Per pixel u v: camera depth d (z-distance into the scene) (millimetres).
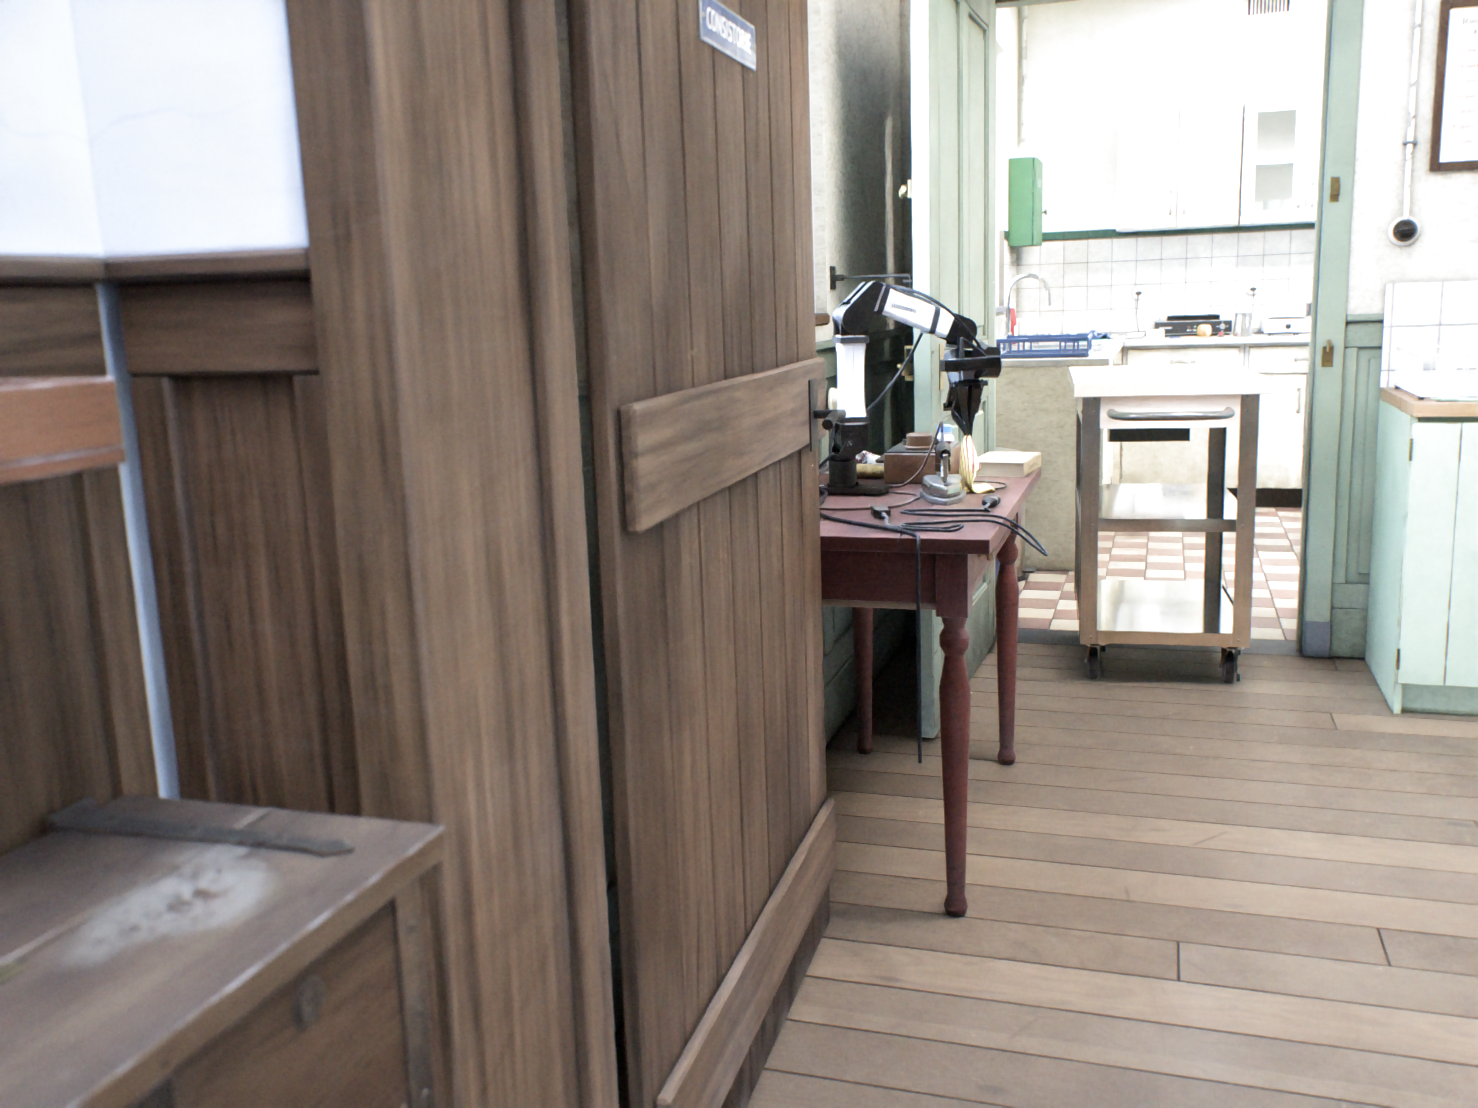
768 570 2019
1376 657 3917
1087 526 3857
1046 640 4490
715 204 1721
